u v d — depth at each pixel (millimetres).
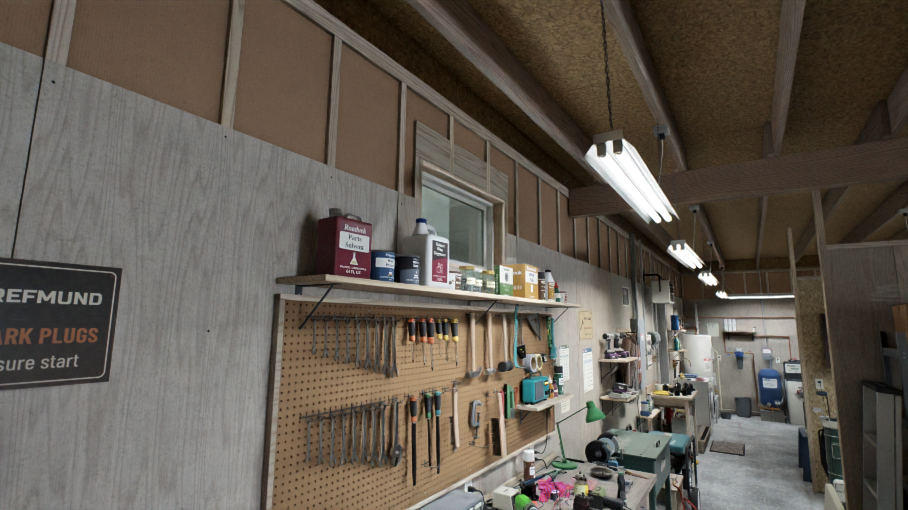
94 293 1045
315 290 1586
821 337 5156
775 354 9204
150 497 1111
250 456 1338
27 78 974
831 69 2501
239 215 1366
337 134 1753
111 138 1099
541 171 3493
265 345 1407
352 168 1807
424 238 1854
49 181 993
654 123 3206
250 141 1416
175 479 1162
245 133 1423
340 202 1716
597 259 4691
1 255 919
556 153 3793
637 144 3584
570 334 3772
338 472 1584
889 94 2762
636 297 5798
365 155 1876
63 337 992
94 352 1037
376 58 1953
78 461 999
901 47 2293
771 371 8883
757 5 2007
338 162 1746
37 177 976
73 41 1063
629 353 4876
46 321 969
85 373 1020
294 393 1455
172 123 1222
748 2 1989
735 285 9764
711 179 3392
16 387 922
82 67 1074
